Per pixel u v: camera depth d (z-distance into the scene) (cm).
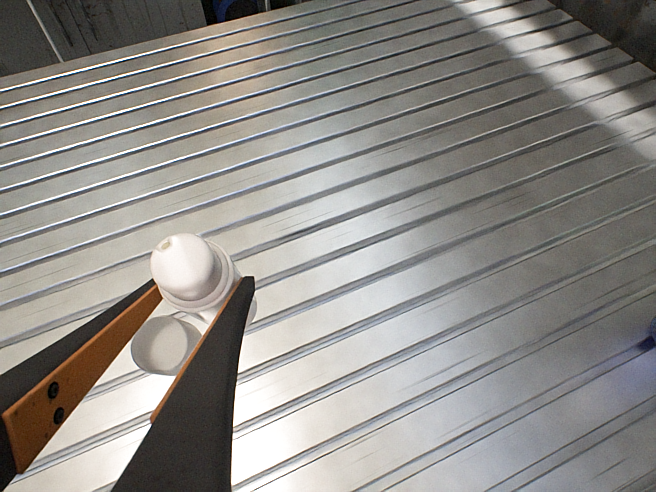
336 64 69.0
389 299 45.6
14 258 49.4
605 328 43.3
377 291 46.1
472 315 44.4
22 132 61.5
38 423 9.3
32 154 58.9
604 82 65.1
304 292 46.3
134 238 50.7
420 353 42.3
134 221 52.1
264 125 61.3
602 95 64.4
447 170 55.7
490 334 43.2
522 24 74.4
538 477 36.2
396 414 40.3
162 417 8.2
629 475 36.0
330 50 71.2
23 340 43.9
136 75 68.5
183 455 7.2
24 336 44.9
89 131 61.3
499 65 68.0
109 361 12.1
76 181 56.0
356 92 65.0
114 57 71.4
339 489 35.9
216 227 51.4
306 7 79.0
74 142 60.1
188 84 66.9
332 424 38.8
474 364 41.5
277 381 41.0
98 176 56.4
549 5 77.7
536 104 62.6
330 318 44.5
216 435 7.7
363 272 47.5
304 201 54.2
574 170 55.3
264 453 37.5
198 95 65.3
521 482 37.0
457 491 35.6
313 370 41.5
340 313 44.8
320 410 39.4
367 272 47.5
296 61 69.7
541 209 53.0
